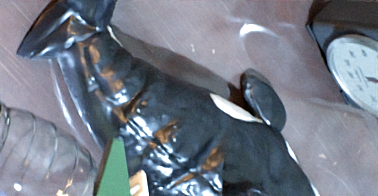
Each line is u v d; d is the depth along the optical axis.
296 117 0.682
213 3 0.591
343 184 0.751
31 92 0.508
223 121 0.535
